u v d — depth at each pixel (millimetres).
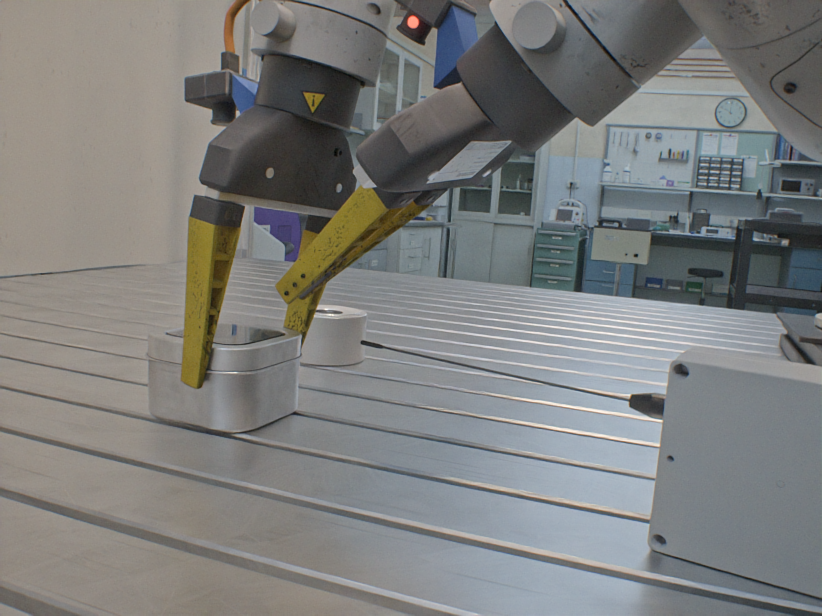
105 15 1116
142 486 341
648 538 312
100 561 270
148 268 1207
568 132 7679
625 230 5287
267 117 394
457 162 347
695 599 273
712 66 7136
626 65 306
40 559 267
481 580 278
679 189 7095
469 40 355
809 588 279
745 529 290
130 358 587
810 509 276
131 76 1186
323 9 394
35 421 419
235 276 1180
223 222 386
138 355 599
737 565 293
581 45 300
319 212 470
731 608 268
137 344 639
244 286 1067
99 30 1108
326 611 250
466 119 323
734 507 291
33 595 245
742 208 7199
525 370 646
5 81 967
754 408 283
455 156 336
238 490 356
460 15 349
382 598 266
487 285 1306
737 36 236
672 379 299
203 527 305
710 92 7150
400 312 926
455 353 698
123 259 1228
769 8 220
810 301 3698
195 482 351
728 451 290
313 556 288
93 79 1110
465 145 331
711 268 7363
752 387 283
